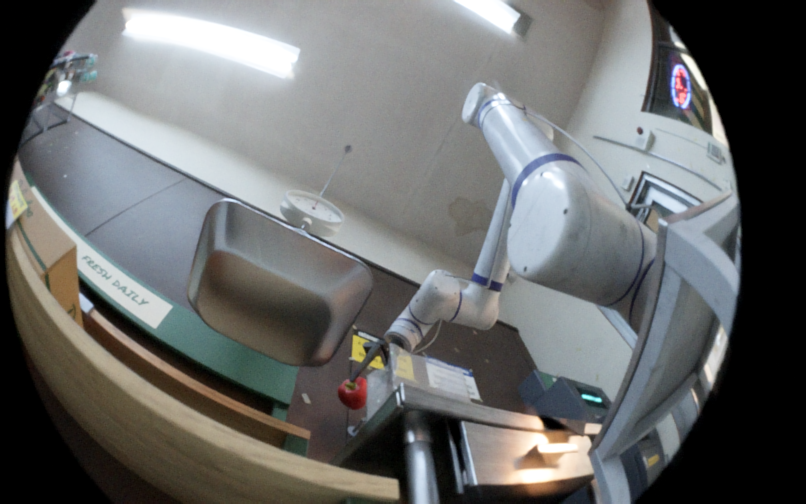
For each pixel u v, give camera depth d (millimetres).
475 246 3198
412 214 3081
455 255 3230
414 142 2845
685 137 1125
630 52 1778
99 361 164
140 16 2057
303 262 564
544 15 2305
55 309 157
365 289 613
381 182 2974
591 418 940
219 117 2720
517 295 2595
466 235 3157
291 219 1026
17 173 169
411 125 2791
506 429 468
